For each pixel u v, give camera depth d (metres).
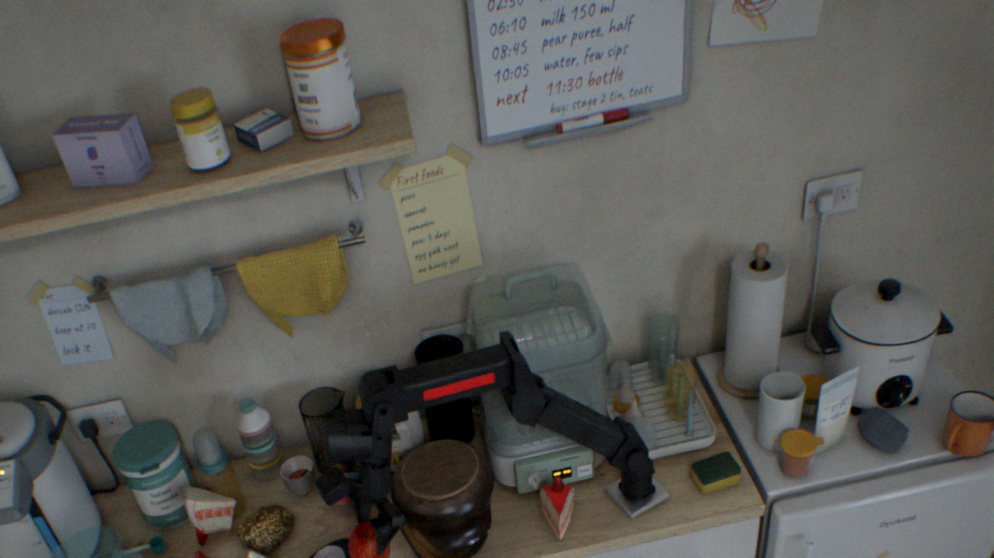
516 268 1.805
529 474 1.732
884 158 1.783
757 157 1.738
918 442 1.722
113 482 1.975
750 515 1.676
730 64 1.618
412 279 1.784
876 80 1.680
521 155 1.662
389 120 1.473
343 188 1.647
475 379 1.426
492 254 1.777
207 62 1.480
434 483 1.633
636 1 1.517
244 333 1.799
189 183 1.414
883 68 1.668
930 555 1.777
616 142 1.675
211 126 1.397
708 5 1.549
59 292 1.683
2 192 1.448
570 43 1.542
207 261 1.693
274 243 1.692
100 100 1.490
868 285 1.789
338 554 1.682
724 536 1.707
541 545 1.676
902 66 1.671
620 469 1.632
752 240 1.851
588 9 1.512
